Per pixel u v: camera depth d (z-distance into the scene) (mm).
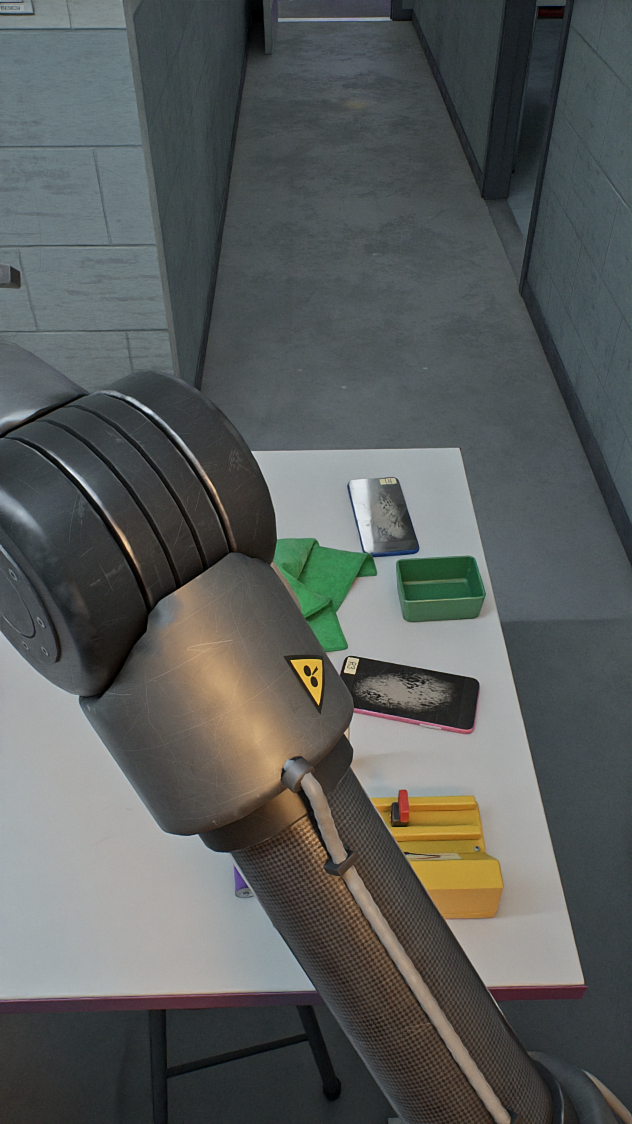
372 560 1091
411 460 1248
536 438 2686
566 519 2409
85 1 1770
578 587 2217
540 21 6492
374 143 4613
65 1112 1379
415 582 1061
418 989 368
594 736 1888
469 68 4371
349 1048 1443
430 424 2743
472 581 1045
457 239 3742
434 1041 378
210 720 333
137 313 2234
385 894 374
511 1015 1480
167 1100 1287
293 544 1074
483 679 959
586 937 1574
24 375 375
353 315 3258
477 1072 378
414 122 4856
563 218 2835
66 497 310
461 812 825
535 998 741
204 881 791
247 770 337
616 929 1585
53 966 738
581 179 2648
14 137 1942
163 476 329
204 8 3308
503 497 2479
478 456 2620
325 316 3253
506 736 904
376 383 2917
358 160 4433
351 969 371
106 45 1823
